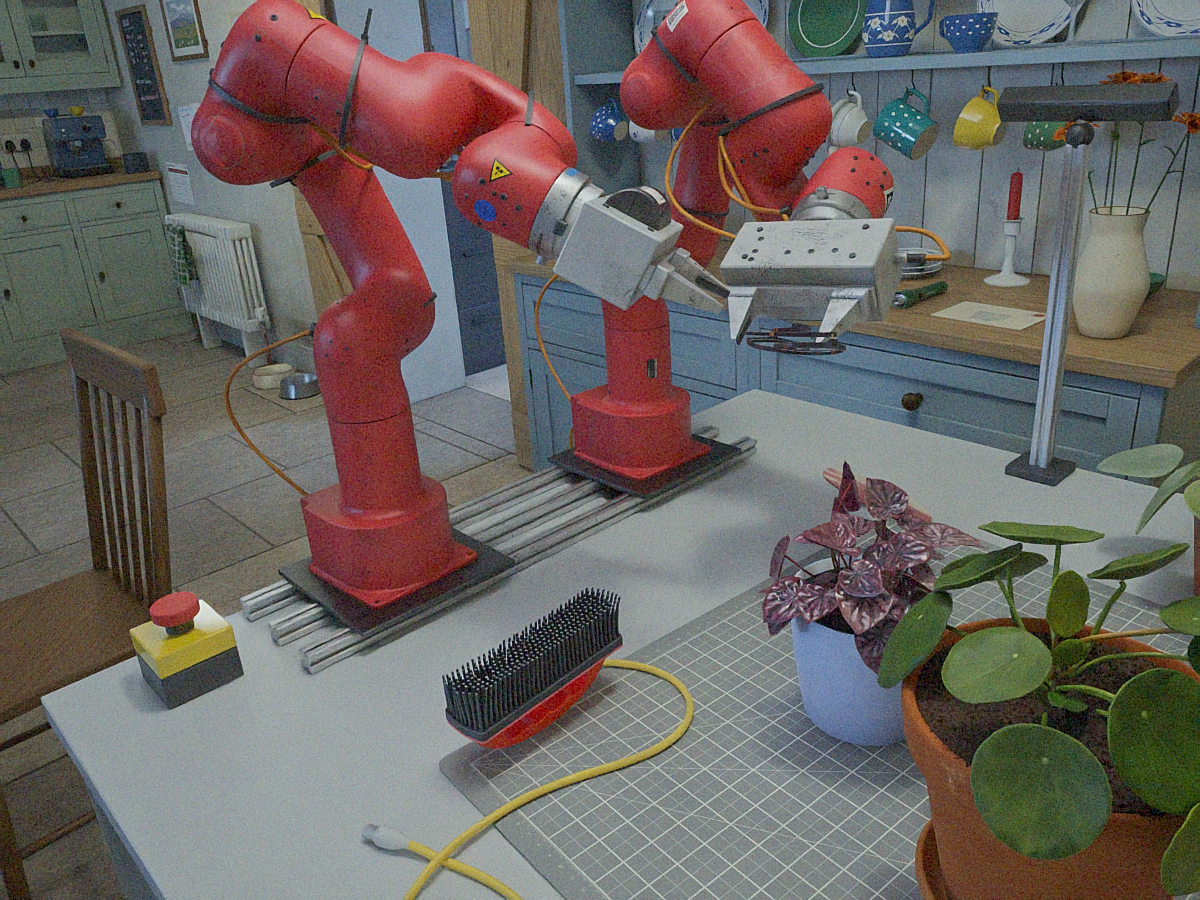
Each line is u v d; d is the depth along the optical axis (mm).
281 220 4312
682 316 1984
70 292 5072
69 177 5200
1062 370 1080
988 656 481
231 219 4728
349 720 786
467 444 3587
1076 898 471
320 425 3894
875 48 1773
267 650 892
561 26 2278
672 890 601
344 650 868
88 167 5144
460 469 3369
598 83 2267
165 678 806
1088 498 1063
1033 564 587
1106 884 462
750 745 721
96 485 1840
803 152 903
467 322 4306
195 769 743
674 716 759
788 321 1783
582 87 2348
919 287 1823
